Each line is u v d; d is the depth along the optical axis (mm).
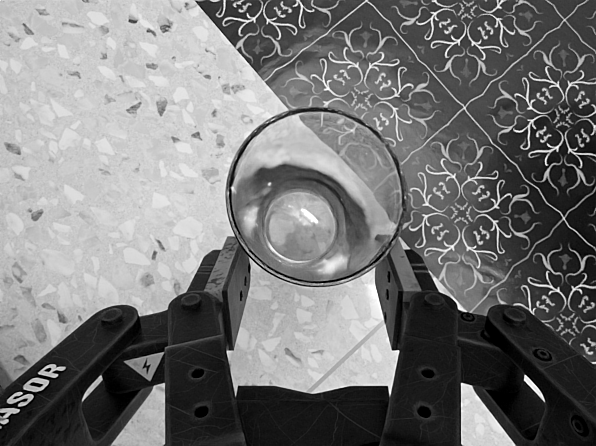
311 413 74
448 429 64
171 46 250
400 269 120
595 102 268
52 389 78
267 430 71
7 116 237
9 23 244
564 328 249
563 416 78
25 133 237
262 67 252
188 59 250
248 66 253
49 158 237
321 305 240
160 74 248
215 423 65
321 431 71
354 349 238
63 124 239
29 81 241
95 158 239
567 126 264
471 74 263
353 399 78
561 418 78
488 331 98
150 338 98
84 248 232
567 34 272
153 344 98
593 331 250
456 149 256
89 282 231
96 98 243
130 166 240
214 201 241
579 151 263
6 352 223
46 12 246
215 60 251
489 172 256
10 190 233
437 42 264
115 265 233
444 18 266
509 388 99
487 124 260
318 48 257
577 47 272
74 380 80
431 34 264
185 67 249
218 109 248
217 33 253
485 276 249
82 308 229
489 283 248
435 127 257
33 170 235
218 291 111
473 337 98
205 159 244
